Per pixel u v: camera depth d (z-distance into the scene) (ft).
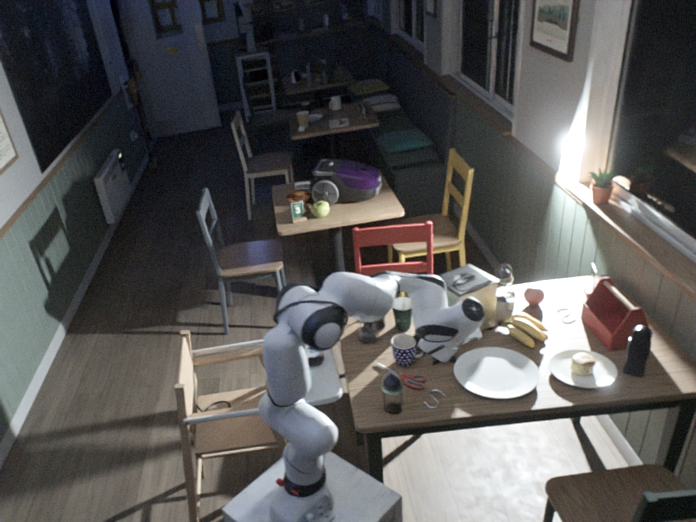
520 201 10.963
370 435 6.537
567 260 9.334
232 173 21.090
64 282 14.144
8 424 10.803
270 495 6.033
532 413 6.167
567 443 8.751
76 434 10.782
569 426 9.009
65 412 11.369
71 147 15.751
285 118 20.401
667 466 6.707
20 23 13.517
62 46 15.998
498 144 11.712
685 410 6.246
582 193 8.376
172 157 23.902
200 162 22.752
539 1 9.052
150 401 11.211
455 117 14.417
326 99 26.694
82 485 9.702
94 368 12.434
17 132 12.738
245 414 6.848
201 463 9.166
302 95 26.497
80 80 17.088
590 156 8.463
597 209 7.920
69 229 14.881
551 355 6.776
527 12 9.640
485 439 9.075
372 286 4.776
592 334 6.957
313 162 20.620
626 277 7.682
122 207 19.658
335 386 6.979
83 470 9.985
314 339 4.499
